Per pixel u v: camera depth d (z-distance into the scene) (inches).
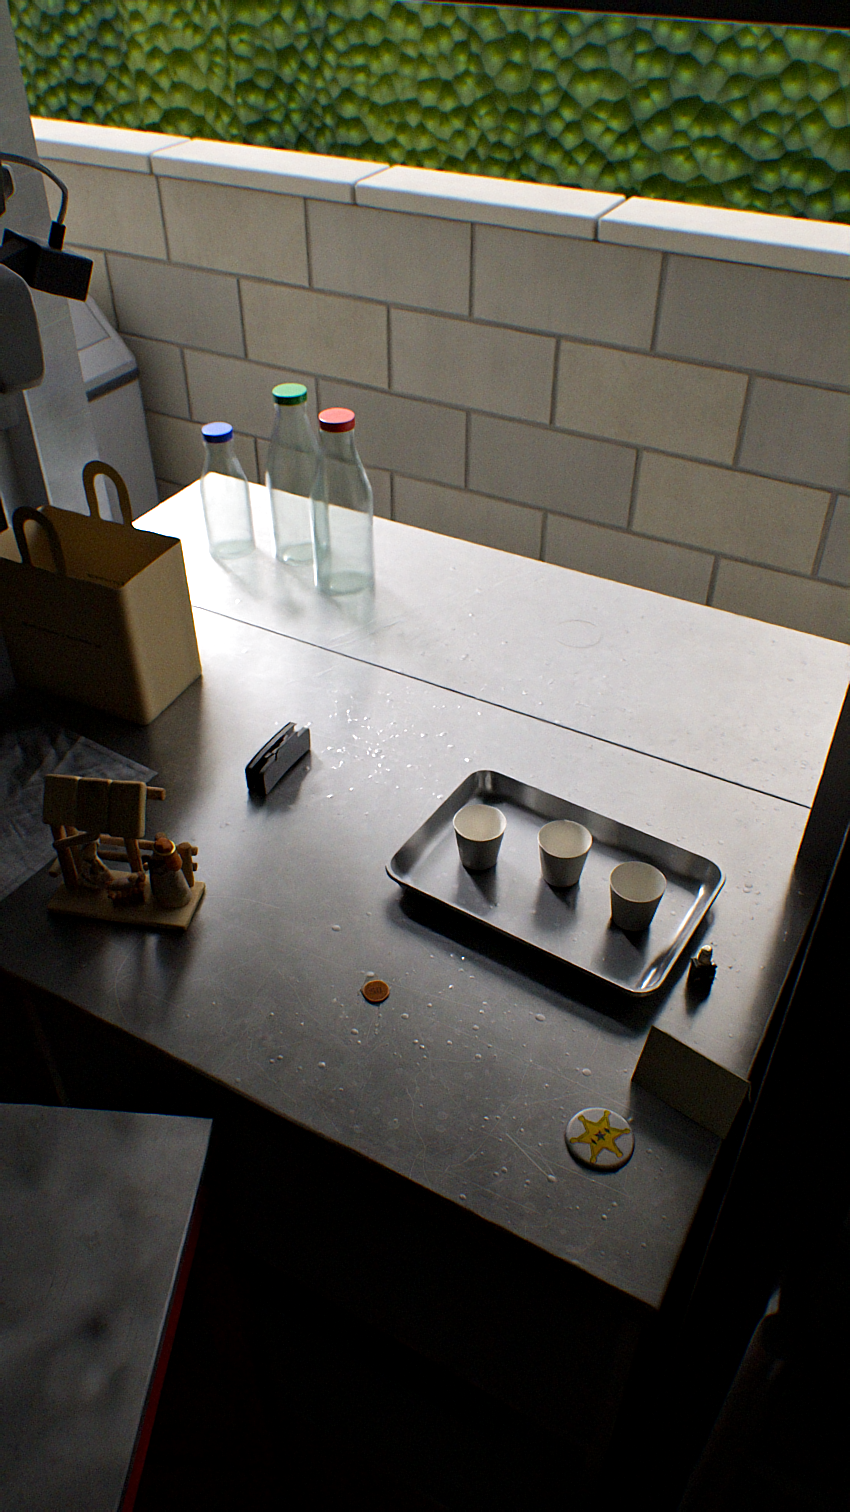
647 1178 35.62
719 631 59.15
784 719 53.44
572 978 41.71
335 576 63.57
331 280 109.21
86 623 50.66
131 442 125.17
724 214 92.69
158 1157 37.26
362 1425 60.38
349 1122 37.19
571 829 45.21
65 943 43.11
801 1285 22.23
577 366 101.72
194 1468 63.04
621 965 42.10
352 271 107.52
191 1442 56.68
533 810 48.35
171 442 132.21
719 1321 25.66
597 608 60.90
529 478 110.93
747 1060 38.95
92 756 51.52
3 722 53.47
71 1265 34.52
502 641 58.54
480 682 55.81
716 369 95.72
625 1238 34.13
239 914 44.20
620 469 105.47
